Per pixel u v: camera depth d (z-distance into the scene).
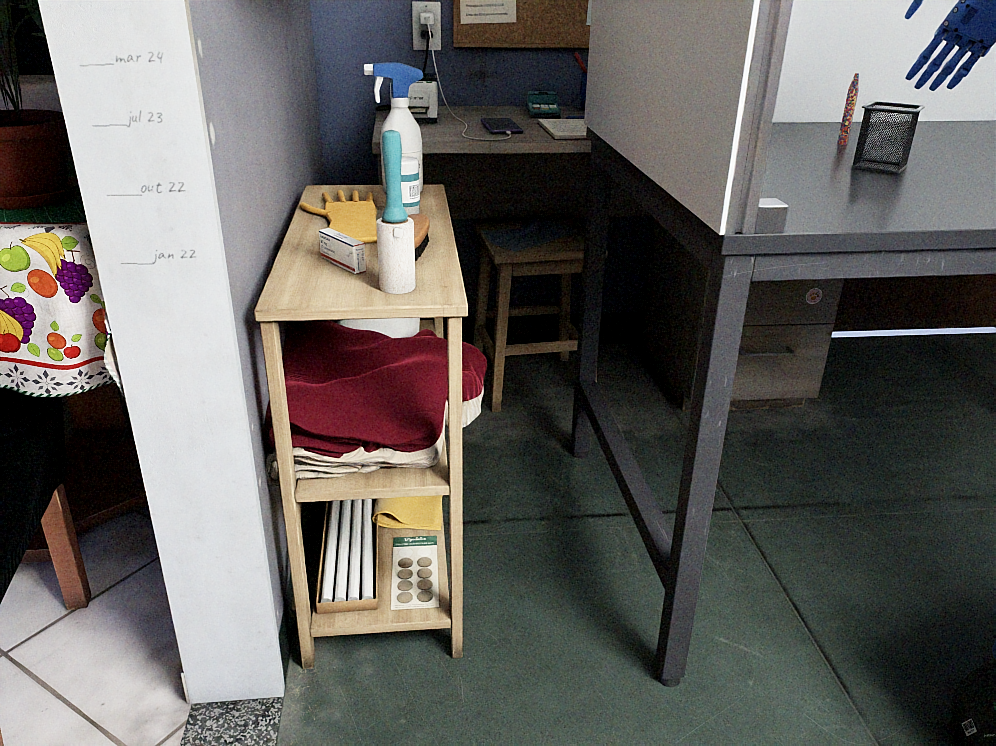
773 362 2.151
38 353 1.082
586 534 1.766
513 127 1.912
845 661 1.458
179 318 1.049
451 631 1.417
